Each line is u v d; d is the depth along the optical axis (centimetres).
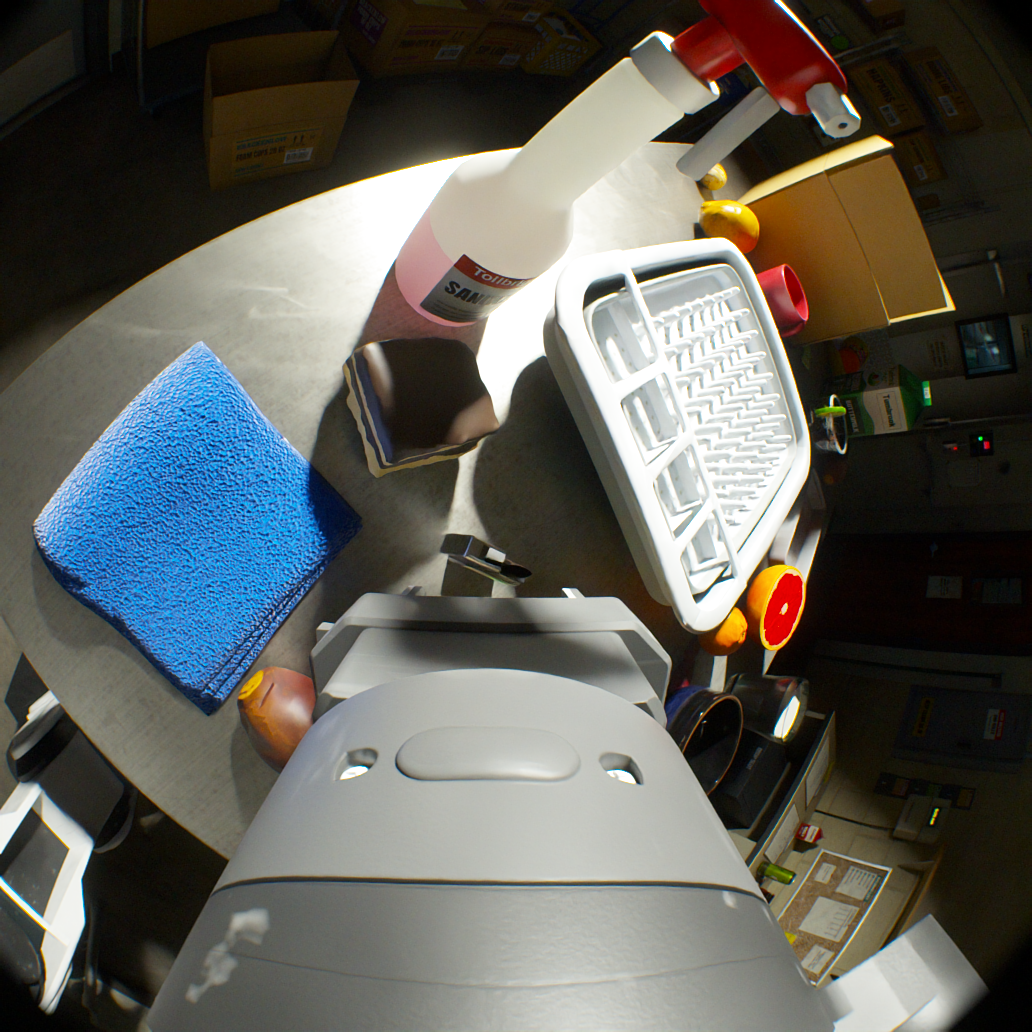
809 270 50.0
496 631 12.5
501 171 18.0
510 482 31.8
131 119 65.4
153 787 16.9
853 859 93.6
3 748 44.0
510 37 103.5
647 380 29.7
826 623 216.8
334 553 24.8
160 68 56.1
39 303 60.6
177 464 18.6
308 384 24.6
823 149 129.4
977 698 96.9
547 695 6.1
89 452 16.2
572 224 21.5
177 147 78.4
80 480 15.4
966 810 67.3
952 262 124.4
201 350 19.9
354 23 81.7
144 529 17.9
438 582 28.6
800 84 6.8
